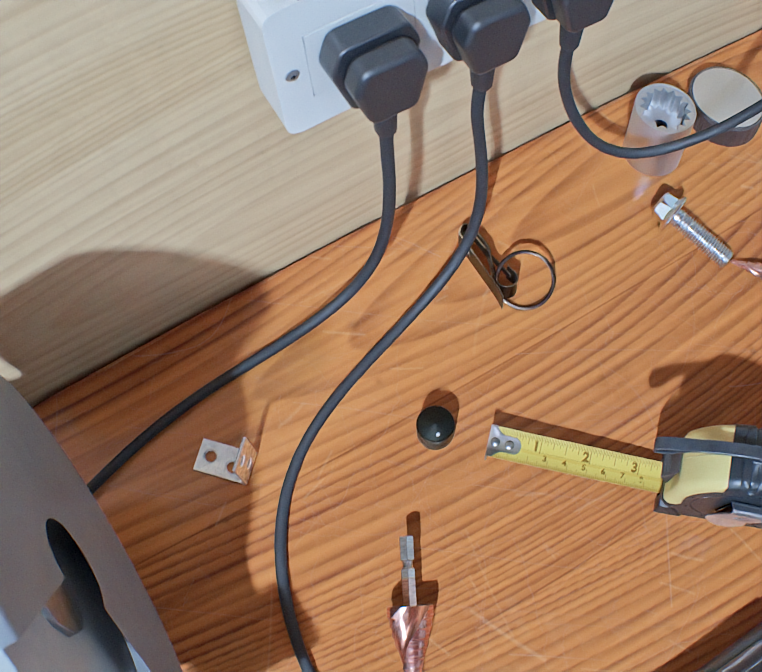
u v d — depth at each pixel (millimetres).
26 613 233
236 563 428
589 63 488
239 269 479
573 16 336
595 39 470
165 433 458
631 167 509
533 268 485
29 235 361
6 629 215
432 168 498
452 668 401
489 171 512
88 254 396
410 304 480
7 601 224
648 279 479
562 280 481
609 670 395
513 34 327
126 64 313
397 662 404
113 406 465
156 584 425
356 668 403
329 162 441
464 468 442
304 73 326
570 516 428
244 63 348
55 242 375
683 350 460
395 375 464
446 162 501
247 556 429
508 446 431
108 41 299
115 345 474
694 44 533
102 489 446
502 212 500
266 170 418
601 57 489
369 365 462
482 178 422
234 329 480
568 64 383
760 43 546
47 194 347
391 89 318
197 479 447
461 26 317
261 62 326
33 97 300
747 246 484
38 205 349
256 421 458
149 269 433
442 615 412
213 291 484
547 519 429
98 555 346
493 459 443
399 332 467
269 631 413
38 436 355
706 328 465
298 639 405
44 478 331
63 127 322
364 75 306
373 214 507
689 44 529
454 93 446
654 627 402
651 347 462
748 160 508
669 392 451
